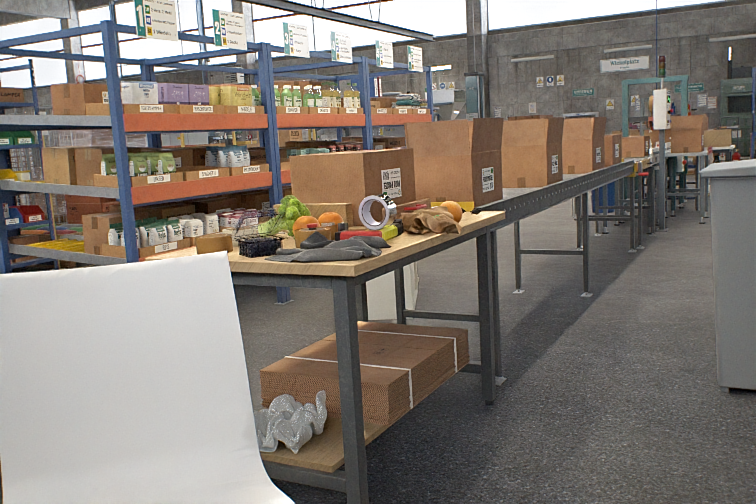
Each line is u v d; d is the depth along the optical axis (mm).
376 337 2890
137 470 1229
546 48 21504
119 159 3820
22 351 1159
